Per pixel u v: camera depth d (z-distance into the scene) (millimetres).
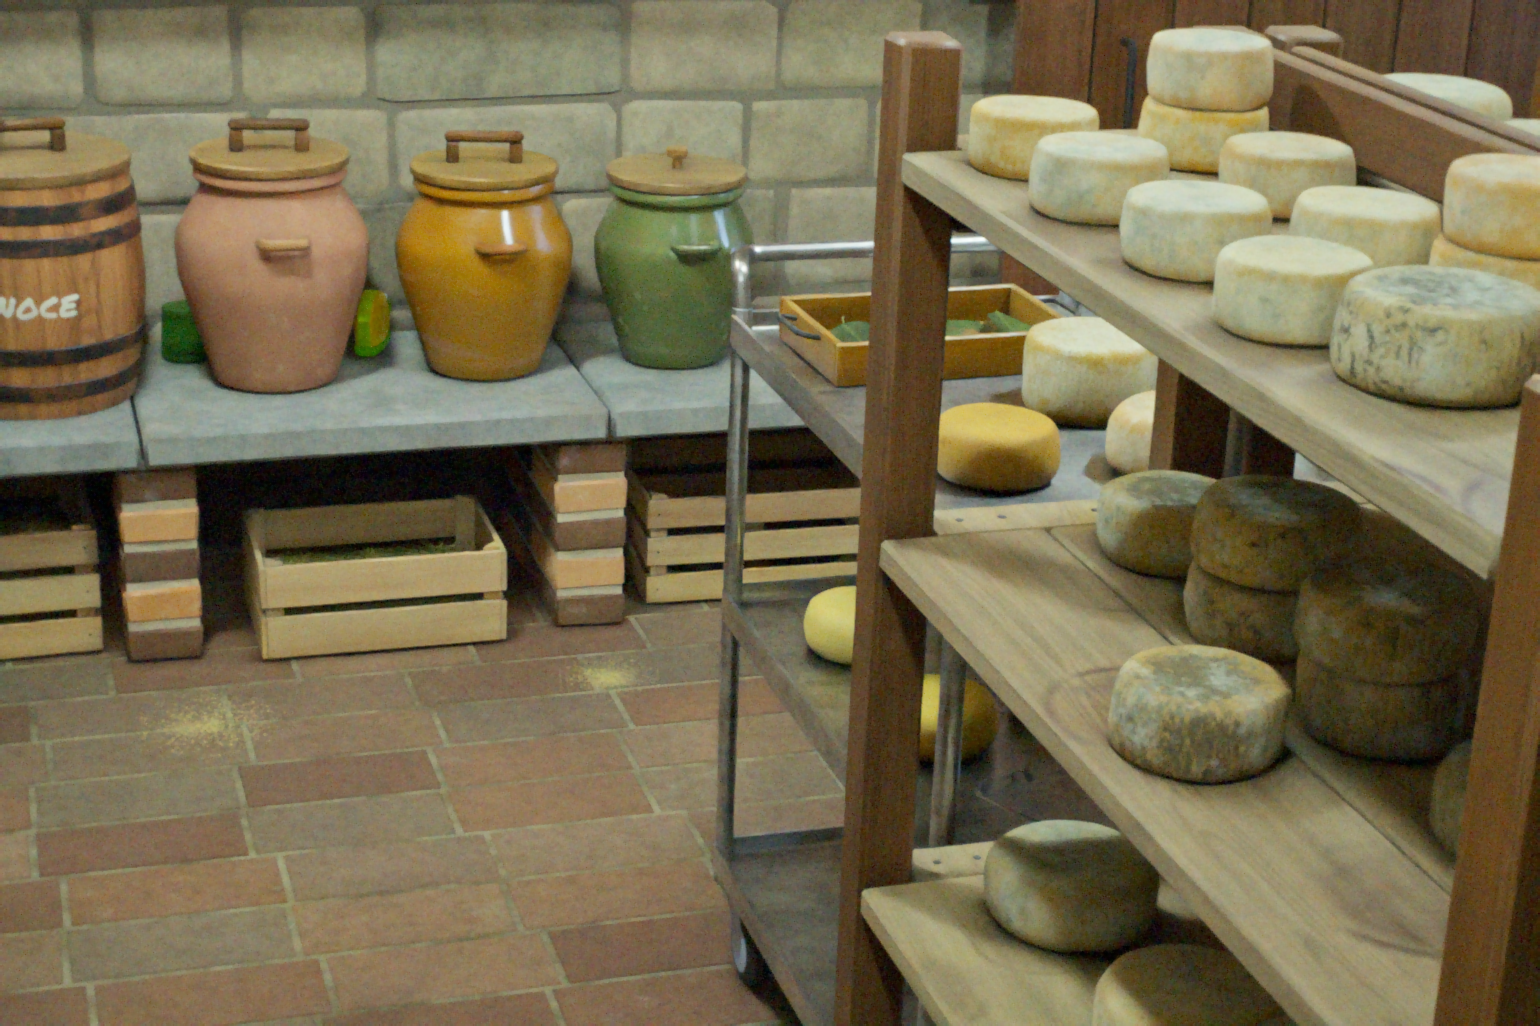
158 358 4382
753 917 3140
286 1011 3210
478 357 4292
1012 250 1912
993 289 3113
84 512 4243
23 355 3993
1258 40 2102
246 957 3329
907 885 2369
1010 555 2219
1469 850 1362
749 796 3812
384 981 3287
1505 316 1509
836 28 4637
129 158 4070
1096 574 2195
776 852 3329
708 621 4427
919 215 2153
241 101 4377
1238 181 1954
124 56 4290
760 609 3178
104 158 4034
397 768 3855
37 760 3836
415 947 3368
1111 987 2081
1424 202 1801
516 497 4614
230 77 4355
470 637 4285
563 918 3453
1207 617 2025
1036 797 2723
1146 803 1784
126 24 4274
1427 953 1604
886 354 2194
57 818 3666
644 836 3681
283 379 4203
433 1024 3195
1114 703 1850
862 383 2883
